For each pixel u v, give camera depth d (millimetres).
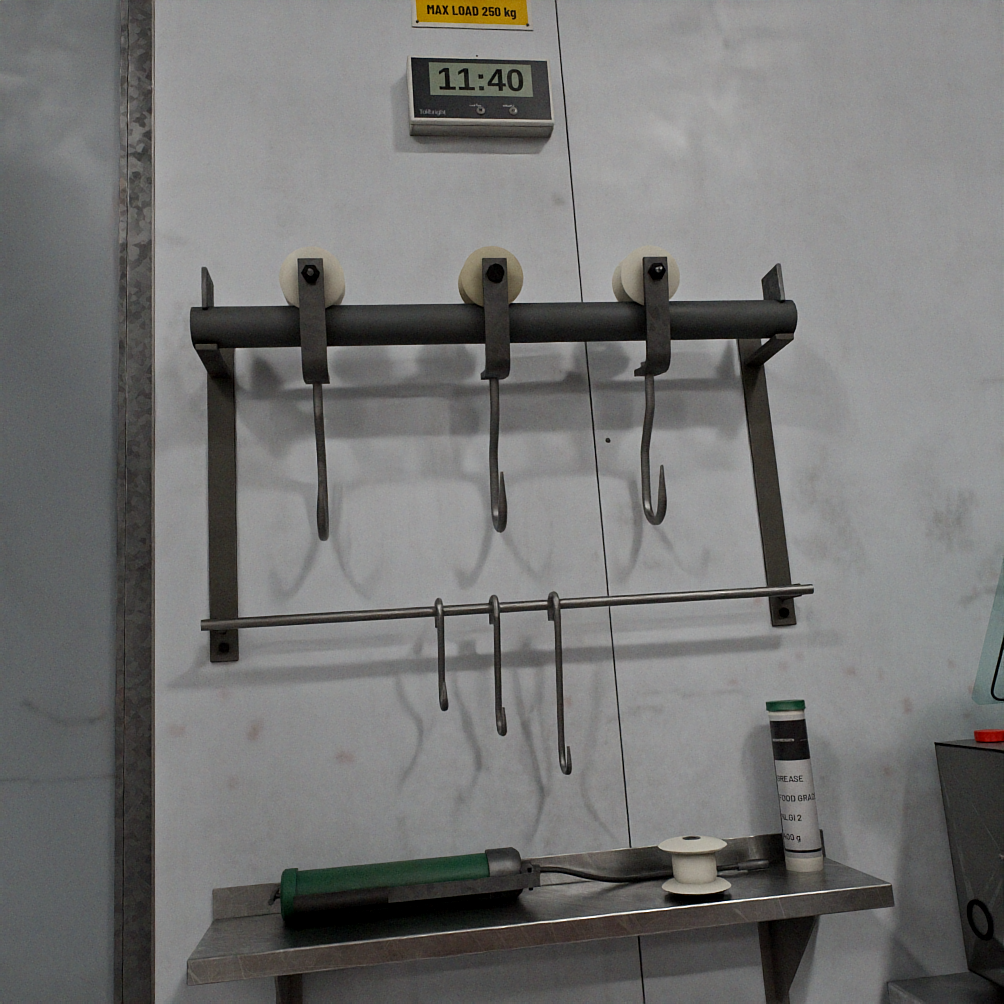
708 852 1210
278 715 1339
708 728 1418
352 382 1447
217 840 1296
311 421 1427
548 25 1614
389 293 1483
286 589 1374
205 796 1305
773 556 1478
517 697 1388
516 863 1263
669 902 1199
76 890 1313
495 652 1316
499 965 1314
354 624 1377
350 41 1558
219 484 1384
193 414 1405
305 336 1287
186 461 1390
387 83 1552
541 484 1456
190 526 1373
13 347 1445
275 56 1535
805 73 1666
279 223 1480
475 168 1544
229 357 1422
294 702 1345
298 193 1494
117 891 1303
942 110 1690
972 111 1699
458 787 1353
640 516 1468
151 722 1351
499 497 1342
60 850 1320
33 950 1292
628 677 1417
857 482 1528
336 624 1374
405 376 1460
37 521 1401
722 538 1479
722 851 1379
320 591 1380
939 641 1495
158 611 1344
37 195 1496
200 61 1515
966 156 1678
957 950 1404
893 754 1449
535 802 1363
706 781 1403
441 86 1512
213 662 1341
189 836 1292
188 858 1287
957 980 1350
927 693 1475
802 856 1317
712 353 1538
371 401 1445
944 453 1560
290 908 1213
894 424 1557
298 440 1418
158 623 1341
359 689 1360
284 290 1308
